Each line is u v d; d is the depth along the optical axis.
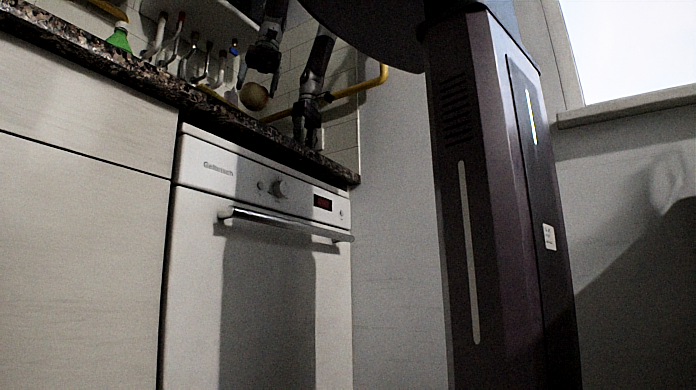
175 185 0.666
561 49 0.997
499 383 0.371
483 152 0.427
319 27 1.154
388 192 1.136
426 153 1.095
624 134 0.831
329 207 1.057
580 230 0.846
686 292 0.706
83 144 0.528
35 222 0.458
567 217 0.867
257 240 0.802
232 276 0.729
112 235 0.550
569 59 0.981
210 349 0.659
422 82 1.150
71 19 1.029
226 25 1.329
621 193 0.813
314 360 0.908
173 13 1.250
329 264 1.024
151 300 0.590
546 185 0.505
